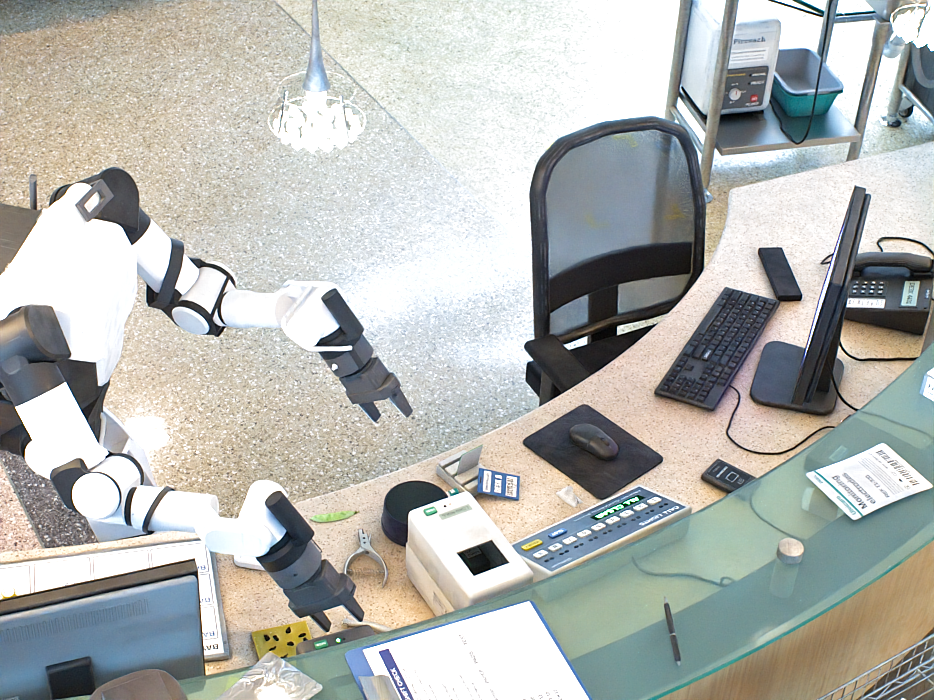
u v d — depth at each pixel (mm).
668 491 3181
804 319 3648
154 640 2522
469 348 4747
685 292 4018
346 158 5561
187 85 5923
